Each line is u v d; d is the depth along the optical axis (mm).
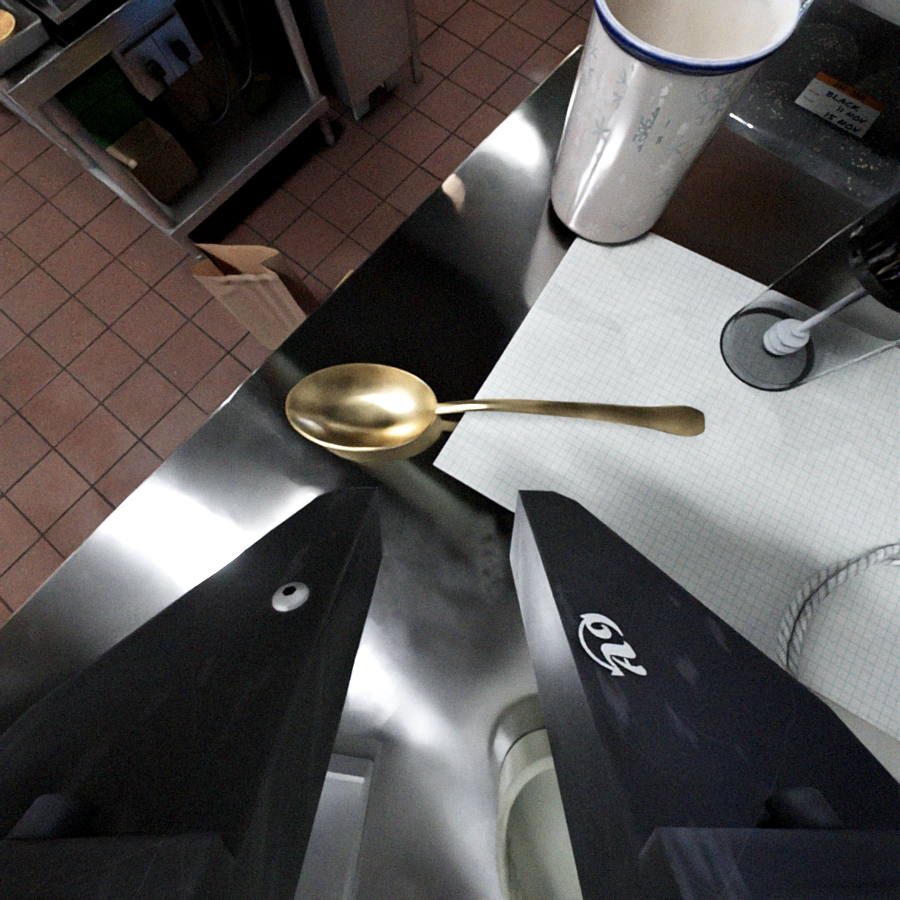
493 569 197
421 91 1414
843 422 209
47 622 195
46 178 1358
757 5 157
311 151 1365
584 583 68
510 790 151
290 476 208
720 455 206
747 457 206
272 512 204
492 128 1374
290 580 66
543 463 207
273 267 881
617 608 63
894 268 132
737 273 229
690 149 173
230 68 1162
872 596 190
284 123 1203
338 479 208
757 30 159
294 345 224
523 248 236
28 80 736
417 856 172
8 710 187
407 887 169
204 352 1209
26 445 1155
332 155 1360
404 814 175
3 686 189
